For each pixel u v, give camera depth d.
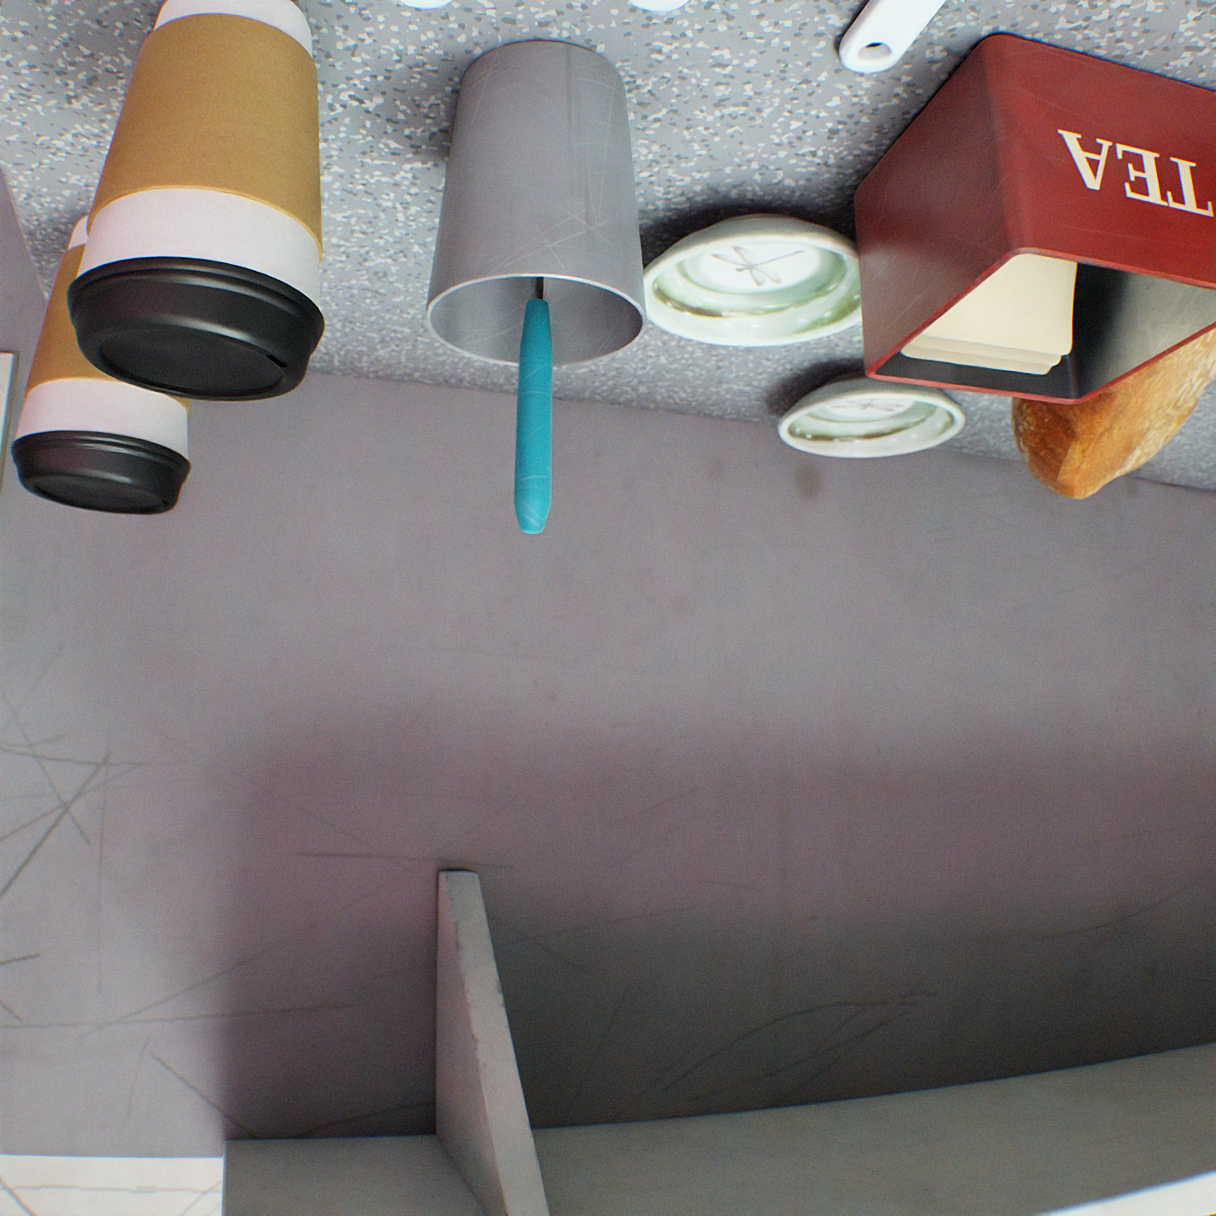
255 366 0.283
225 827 0.523
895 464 0.674
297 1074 0.512
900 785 0.637
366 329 0.515
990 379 0.390
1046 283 0.372
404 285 0.471
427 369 0.564
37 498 0.521
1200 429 0.628
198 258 0.251
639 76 0.329
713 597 0.621
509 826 0.565
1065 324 0.379
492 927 0.554
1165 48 0.300
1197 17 0.285
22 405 0.526
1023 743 0.669
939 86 0.328
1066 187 0.293
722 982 0.585
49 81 0.320
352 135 0.359
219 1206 0.489
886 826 0.630
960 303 0.369
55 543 0.520
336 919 0.531
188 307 0.252
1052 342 0.380
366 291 0.476
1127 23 0.291
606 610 0.601
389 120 0.351
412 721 0.560
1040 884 0.656
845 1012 0.603
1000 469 0.698
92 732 0.511
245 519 0.551
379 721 0.554
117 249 0.253
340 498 0.568
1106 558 0.714
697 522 0.626
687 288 0.450
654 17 0.302
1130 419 0.431
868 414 0.598
